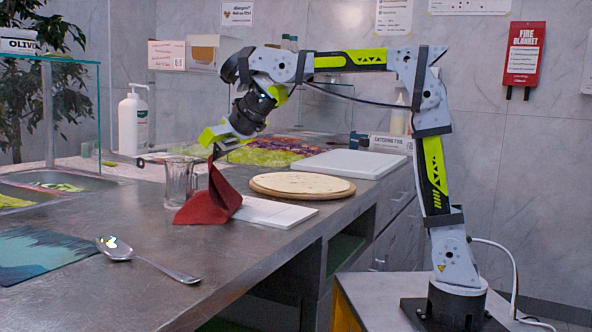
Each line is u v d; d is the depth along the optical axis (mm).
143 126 1607
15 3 2593
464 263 734
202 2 3124
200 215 915
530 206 2462
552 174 2397
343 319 966
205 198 968
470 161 2556
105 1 2922
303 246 876
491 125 2485
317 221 946
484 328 751
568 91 2314
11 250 697
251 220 914
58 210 918
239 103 842
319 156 1726
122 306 551
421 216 2411
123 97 3122
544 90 2357
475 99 2499
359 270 1348
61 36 2468
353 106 2789
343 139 2640
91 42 3021
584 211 2361
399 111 2347
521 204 2479
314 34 2826
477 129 2517
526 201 2467
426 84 711
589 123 2297
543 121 2379
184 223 877
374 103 730
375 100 2728
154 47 1624
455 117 2555
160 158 1511
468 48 2477
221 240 800
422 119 726
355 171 1435
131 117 1557
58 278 616
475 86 2490
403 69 718
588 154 2317
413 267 2382
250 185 1204
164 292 593
